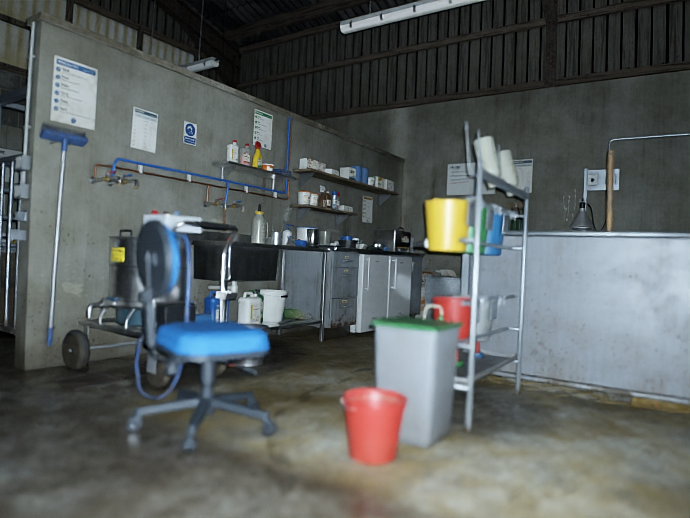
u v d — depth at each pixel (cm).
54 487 160.4
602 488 178.3
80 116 332.3
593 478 186.9
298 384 312.0
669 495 173.4
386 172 681.3
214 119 429.5
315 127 547.5
